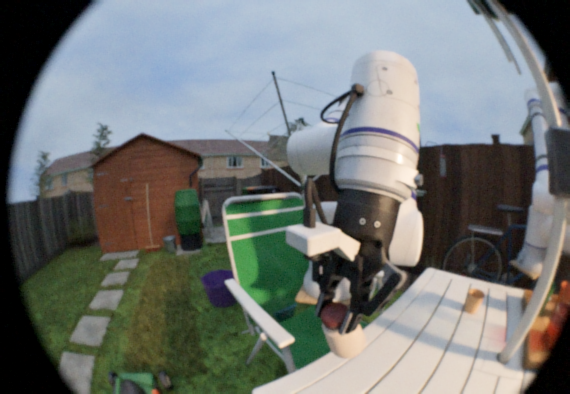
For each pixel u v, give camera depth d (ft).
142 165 8.532
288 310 4.311
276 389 0.727
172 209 9.995
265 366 2.752
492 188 3.384
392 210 0.560
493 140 3.030
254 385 2.240
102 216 7.010
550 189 0.259
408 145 0.513
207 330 3.629
